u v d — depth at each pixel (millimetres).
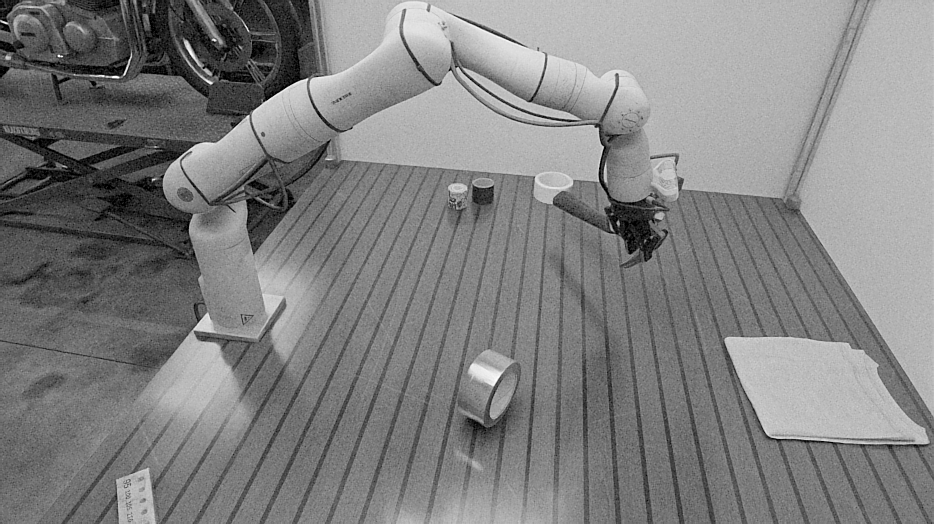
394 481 812
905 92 1088
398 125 1592
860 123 1238
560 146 1557
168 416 896
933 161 990
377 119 1591
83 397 1975
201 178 854
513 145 1575
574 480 819
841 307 1159
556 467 836
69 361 2115
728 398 952
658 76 1414
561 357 1025
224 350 1020
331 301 1140
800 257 1308
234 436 868
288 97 786
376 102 767
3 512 1616
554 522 765
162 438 861
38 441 1820
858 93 1257
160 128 2381
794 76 1365
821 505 792
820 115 1379
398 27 713
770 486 816
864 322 1122
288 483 805
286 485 802
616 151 883
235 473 815
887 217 1108
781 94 1393
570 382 975
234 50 2412
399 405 926
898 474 835
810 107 1400
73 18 2299
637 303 1156
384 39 723
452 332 1073
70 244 2755
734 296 1182
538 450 860
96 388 2011
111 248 2735
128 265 2624
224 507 772
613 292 1185
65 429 1862
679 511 782
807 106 1400
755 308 1151
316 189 1526
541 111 1509
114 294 2447
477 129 1564
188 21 2288
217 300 1012
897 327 1043
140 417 892
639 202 943
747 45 1343
